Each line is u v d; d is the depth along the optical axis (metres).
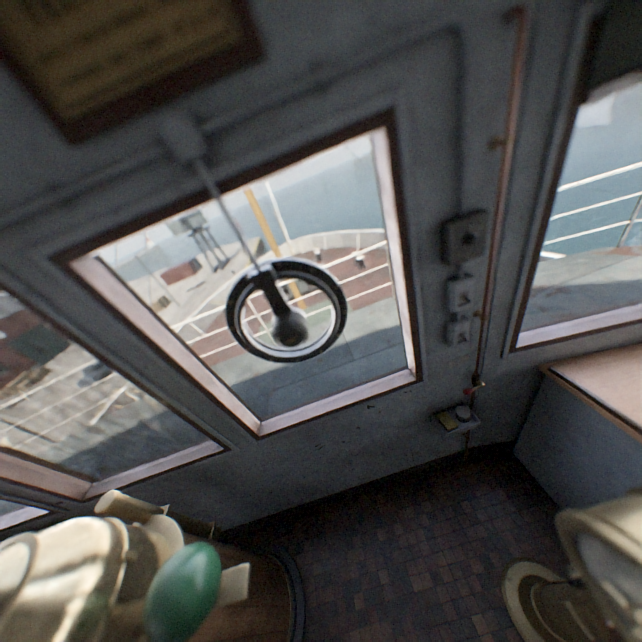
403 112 0.422
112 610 0.558
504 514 1.234
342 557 1.316
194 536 0.938
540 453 1.173
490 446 1.407
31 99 0.336
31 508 1.067
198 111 0.382
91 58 0.322
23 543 0.572
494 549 1.151
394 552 1.261
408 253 0.591
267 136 0.415
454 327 0.731
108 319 0.552
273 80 0.376
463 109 0.429
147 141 0.392
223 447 0.957
